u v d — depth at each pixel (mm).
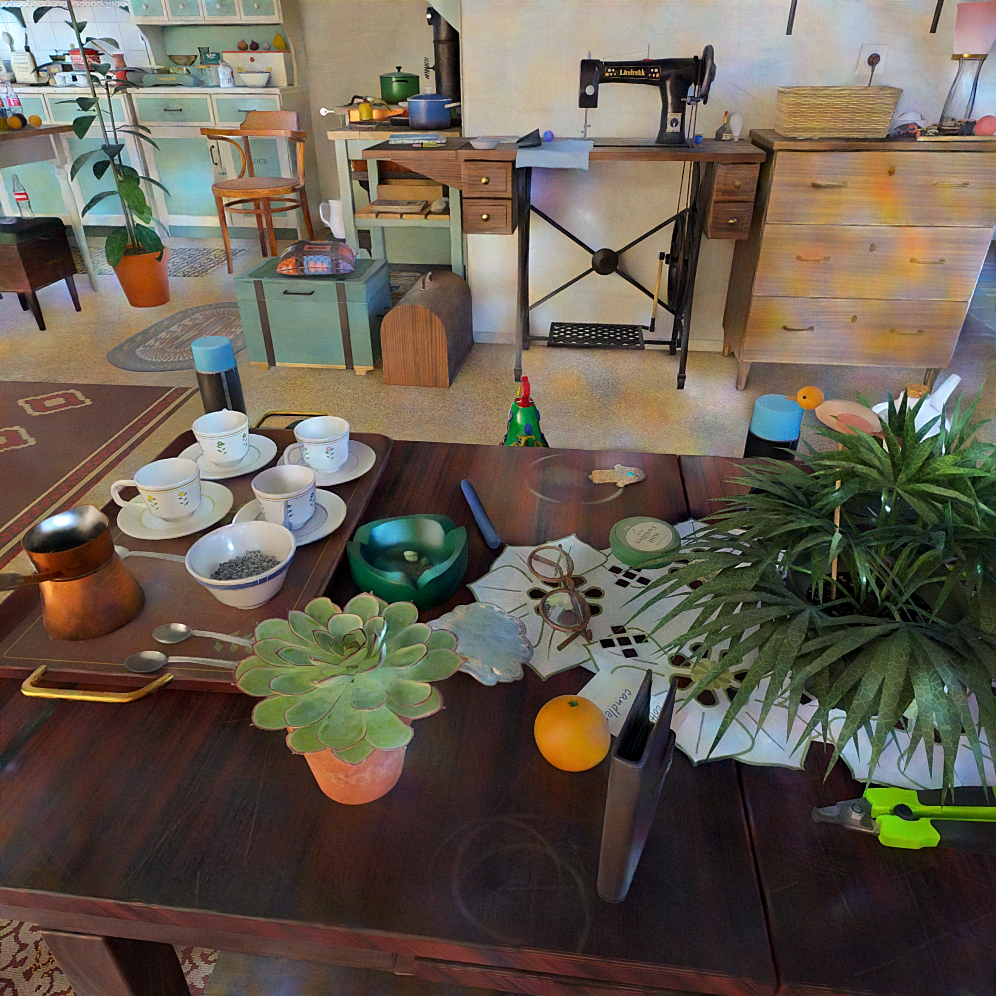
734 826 462
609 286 2847
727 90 2466
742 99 2475
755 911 417
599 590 666
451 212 2819
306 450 808
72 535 625
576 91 2521
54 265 3189
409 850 449
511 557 709
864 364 2473
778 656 460
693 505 791
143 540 730
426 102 2669
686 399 2513
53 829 463
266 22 4233
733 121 2345
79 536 628
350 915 415
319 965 790
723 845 451
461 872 437
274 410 928
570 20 2418
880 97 2112
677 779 492
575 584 674
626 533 710
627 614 636
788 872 436
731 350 2907
